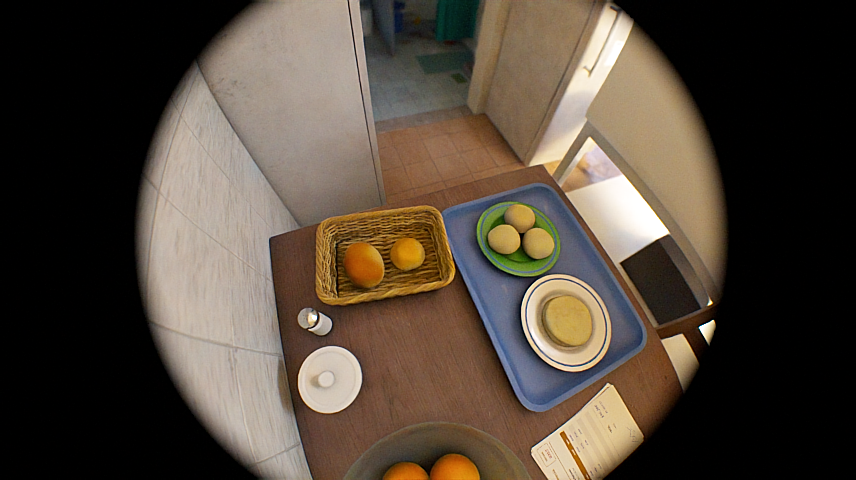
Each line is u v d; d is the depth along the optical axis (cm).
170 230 24.9
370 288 50.5
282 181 67.0
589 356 45.2
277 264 52.2
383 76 216.5
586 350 45.8
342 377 37.3
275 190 68.6
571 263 56.0
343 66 48.4
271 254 53.2
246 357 32.8
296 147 60.1
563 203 61.5
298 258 53.2
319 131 58.9
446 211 58.2
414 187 159.0
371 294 43.3
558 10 103.2
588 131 85.6
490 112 186.5
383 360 45.0
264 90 46.0
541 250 52.1
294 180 68.4
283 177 66.0
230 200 41.9
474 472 32.9
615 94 69.9
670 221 67.3
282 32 38.8
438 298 51.0
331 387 36.5
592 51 101.3
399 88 208.5
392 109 194.3
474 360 45.9
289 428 36.3
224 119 46.1
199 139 35.3
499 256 54.1
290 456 32.8
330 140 62.2
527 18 122.4
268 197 62.4
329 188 76.0
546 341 46.6
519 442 39.7
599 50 101.7
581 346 46.9
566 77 115.2
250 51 39.0
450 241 54.6
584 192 135.1
